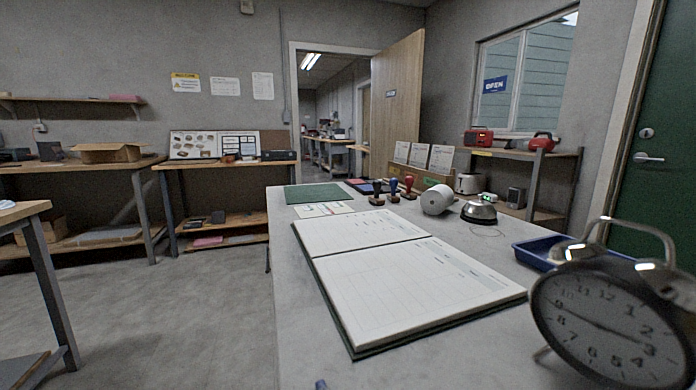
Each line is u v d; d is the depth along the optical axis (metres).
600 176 1.630
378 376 0.234
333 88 7.373
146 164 2.170
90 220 2.572
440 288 0.342
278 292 0.353
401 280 0.360
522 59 2.162
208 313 1.657
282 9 2.690
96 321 1.590
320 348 0.263
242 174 2.927
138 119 2.510
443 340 0.273
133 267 2.207
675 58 1.361
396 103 2.675
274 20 2.690
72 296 1.827
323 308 0.322
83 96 2.348
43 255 1.125
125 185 2.599
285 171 3.071
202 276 2.072
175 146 2.551
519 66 2.165
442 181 0.768
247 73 2.719
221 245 2.523
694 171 1.328
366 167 5.981
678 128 1.369
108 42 2.320
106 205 2.586
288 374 0.236
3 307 1.715
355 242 0.479
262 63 2.743
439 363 0.246
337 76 6.915
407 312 0.297
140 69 2.433
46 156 2.241
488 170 2.461
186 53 2.517
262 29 2.674
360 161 5.951
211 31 2.541
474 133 2.297
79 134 2.398
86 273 2.116
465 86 2.657
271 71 2.787
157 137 2.595
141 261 2.306
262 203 3.070
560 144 1.848
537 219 1.751
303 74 7.053
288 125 2.966
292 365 0.245
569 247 0.216
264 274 2.099
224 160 2.342
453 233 0.550
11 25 2.110
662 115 1.420
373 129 3.211
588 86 1.665
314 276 0.388
